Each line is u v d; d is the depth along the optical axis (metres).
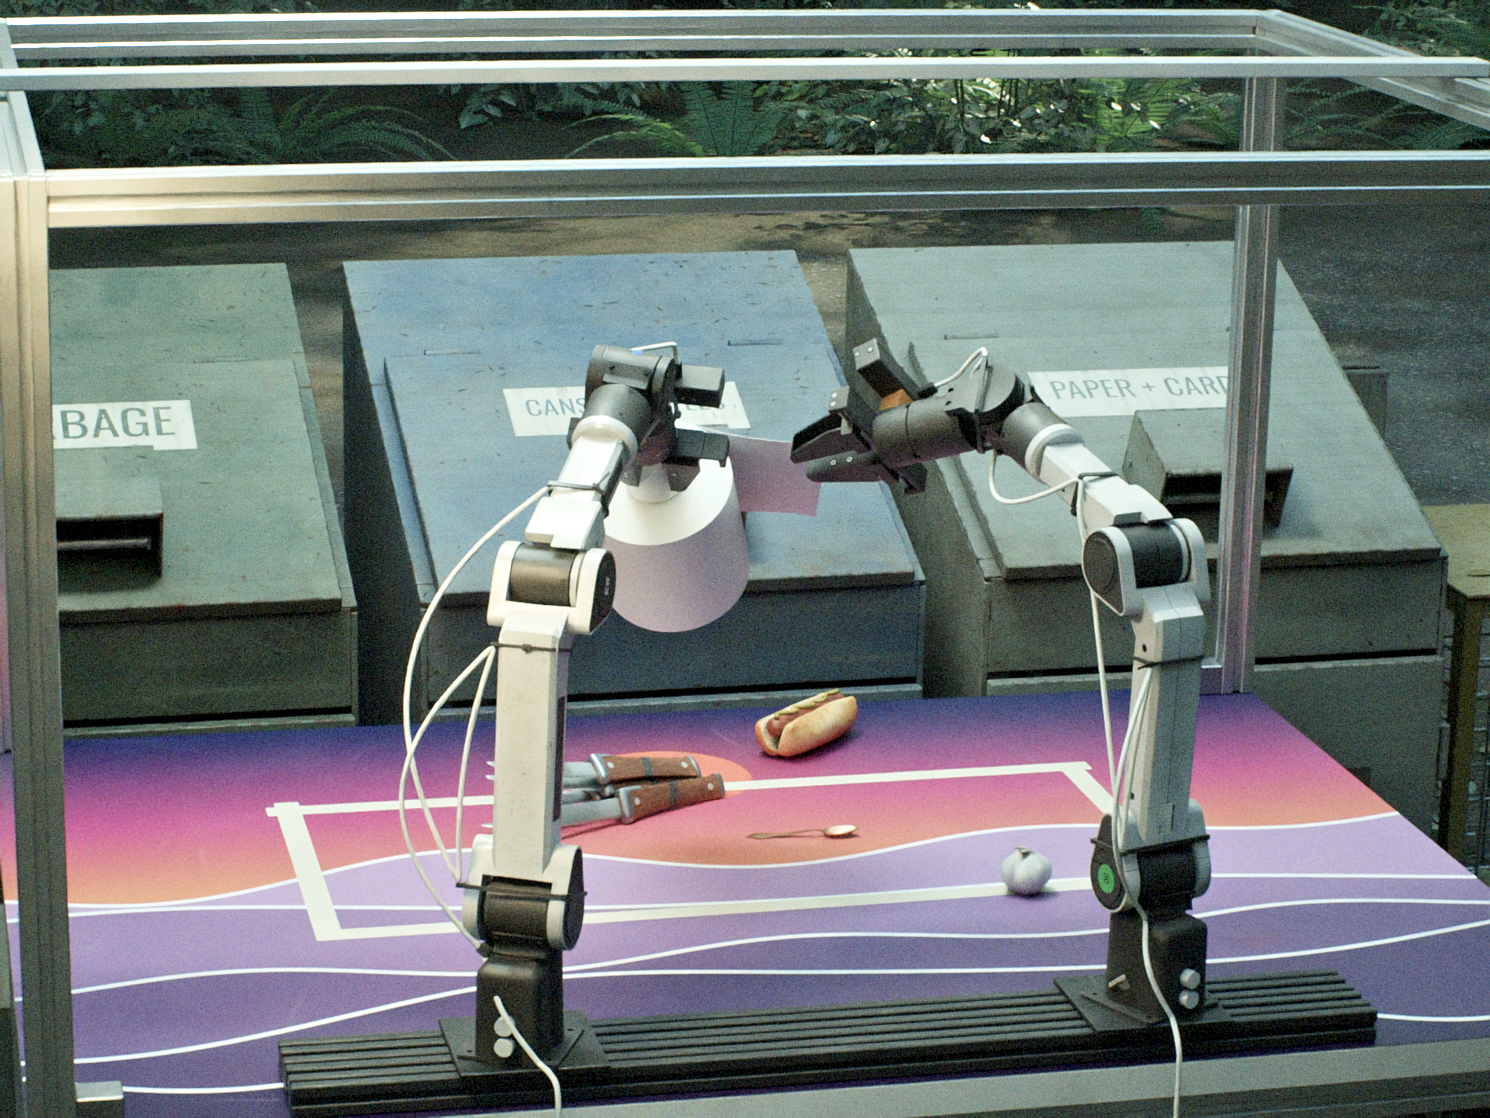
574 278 4.882
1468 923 3.585
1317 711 4.611
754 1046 3.173
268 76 3.332
